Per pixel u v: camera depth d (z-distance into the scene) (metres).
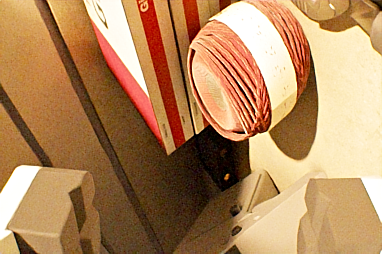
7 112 0.357
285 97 0.217
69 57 0.382
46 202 0.056
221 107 0.241
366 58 0.185
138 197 0.584
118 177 0.544
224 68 0.211
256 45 0.205
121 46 0.275
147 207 0.616
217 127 0.255
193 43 0.227
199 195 0.704
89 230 0.066
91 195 0.066
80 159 0.459
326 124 0.250
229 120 0.228
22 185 0.059
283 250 0.266
